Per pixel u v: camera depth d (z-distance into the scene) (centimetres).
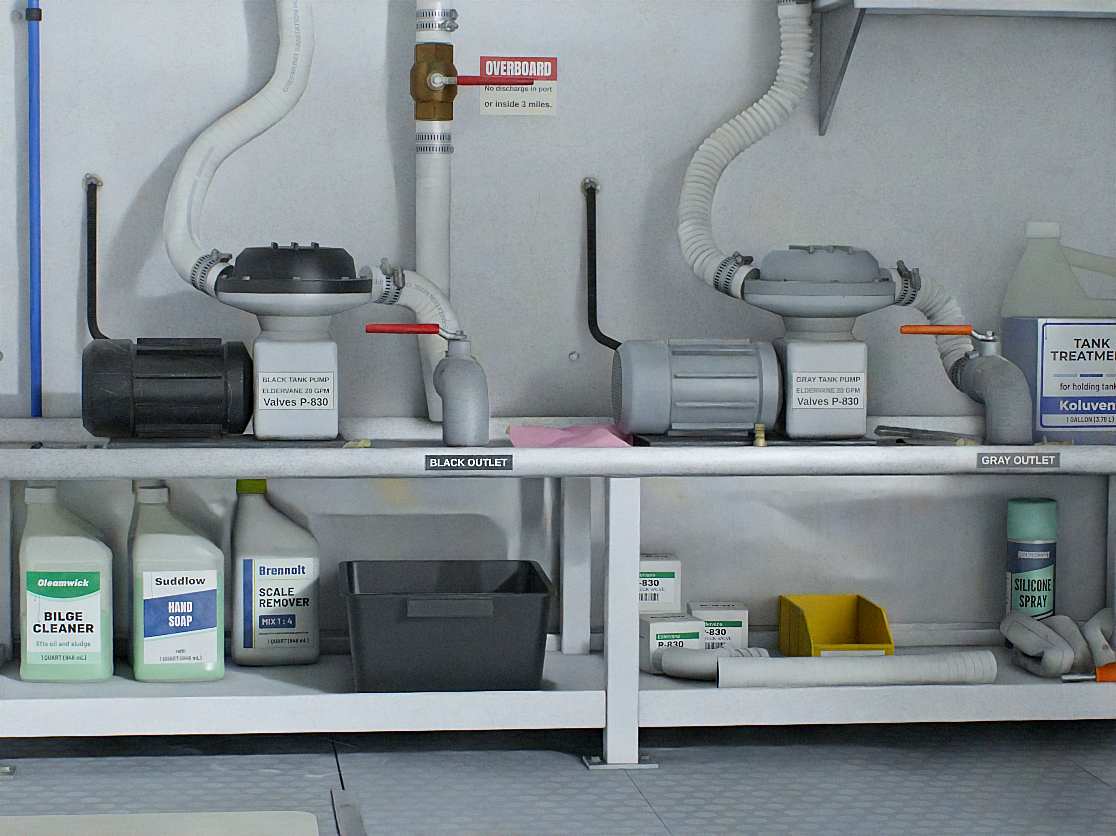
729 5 352.8
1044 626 340.4
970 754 320.8
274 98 337.9
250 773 307.0
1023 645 341.1
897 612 363.9
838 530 362.0
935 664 325.1
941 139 357.6
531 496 356.6
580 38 350.7
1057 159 359.8
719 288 334.4
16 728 303.6
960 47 357.0
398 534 354.8
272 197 347.4
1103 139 360.4
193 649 328.0
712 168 343.7
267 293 316.4
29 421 344.9
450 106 341.3
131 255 345.8
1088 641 336.9
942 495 363.4
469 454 306.3
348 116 347.8
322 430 320.0
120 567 350.6
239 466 303.2
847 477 361.6
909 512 363.1
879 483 362.2
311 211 348.2
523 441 329.6
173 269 346.6
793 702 314.5
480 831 278.9
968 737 331.3
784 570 361.5
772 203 355.5
